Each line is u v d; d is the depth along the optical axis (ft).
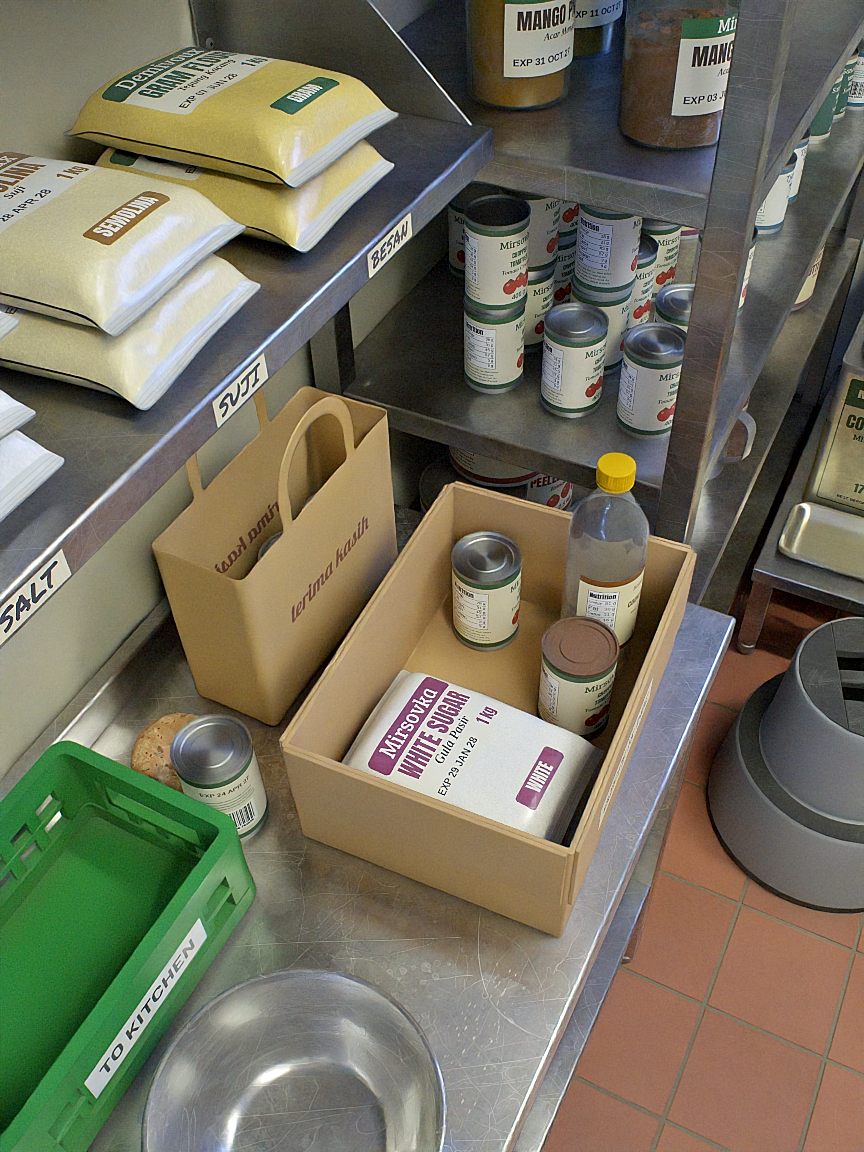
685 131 3.154
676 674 3.697
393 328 4.565
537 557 3.734
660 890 6.164
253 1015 2.752
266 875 3.224
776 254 4.890
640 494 3.889
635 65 3.097
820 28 3.873
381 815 2.962
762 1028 5.599
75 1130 2.630
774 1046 5.530
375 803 2.928
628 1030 5.619
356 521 3.646
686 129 3.149
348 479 3.485
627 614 3.416
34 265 2.010
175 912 2.728
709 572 5.190
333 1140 2.693
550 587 3.813
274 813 3.371
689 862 6.279
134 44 2.900
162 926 2.703
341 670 3.183
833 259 7.124
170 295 2.193
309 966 3.024
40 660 3.399
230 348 2.275
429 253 5.011
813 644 5.698
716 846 6.344
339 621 3.789
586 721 3.412
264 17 3.060
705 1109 5.330
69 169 2.254
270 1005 2.759
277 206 2.478
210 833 2.961
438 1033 2.883
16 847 3.069
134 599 3.762
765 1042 5.546
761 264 4.833
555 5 3.209
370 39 2.953
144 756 3.418
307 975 2.724
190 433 2.142
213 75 2.574
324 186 2.569
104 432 2.093
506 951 3.036
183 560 3.143
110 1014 2.558
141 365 2.112
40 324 2.125
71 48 2.707
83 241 2.027
